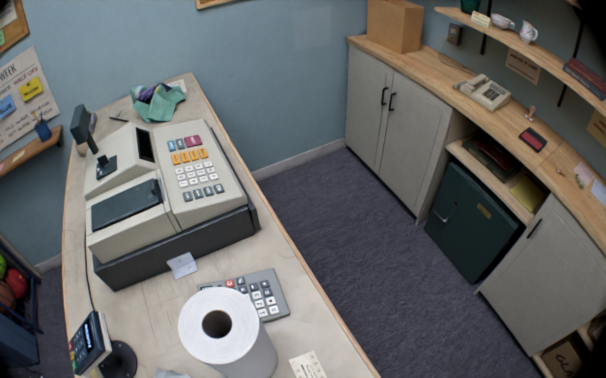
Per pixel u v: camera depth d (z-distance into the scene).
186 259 0.677
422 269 1.613
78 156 1.023
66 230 0.771
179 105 1.183
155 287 0.648
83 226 0.780
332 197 2.018
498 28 0.960
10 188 1.197
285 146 2.070
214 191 0.648
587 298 0.687
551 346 0.977
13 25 0.736
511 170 1.175
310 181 2.126
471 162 1.265
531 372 1.043
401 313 1.451
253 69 1.588
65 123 1.221
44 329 1.357
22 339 1.113
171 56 1.321
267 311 0.591
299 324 0.584
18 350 1.014
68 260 0.696
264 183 2.139
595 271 0.648
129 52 1.195
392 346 1.335
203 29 1.307
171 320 0.593
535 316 0.994
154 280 0.661
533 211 1.042
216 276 0.667
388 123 1.671
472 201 1.312
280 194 2.062
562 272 0.822
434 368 1.216
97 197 0.616
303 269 0.670
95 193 0.614
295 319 0.592
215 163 0.717
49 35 0.902
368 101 1.753
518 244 1.053
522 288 1.064
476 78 1.166
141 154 0.666
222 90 1.586
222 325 0.423
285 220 1.916
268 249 0.711
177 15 1.195
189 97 1.220
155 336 0.565
